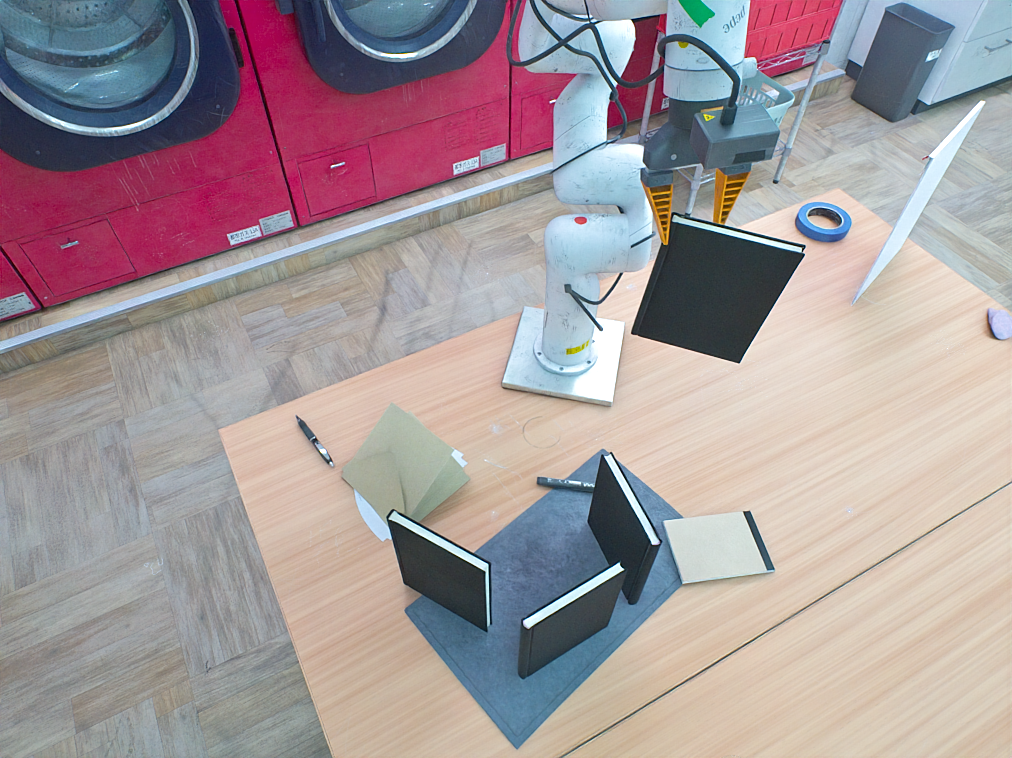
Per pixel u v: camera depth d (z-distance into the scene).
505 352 1.382
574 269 1.133
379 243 2.755
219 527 2.011
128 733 1.675
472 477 1.205
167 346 2.445
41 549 1.972
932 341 1.393
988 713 0.966
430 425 1.274
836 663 1.009
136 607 1.866
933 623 1.044
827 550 1.117
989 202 2.915
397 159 2.653
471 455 1.233
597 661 1.010
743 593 1.074
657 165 0.737
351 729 0.959
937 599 1.066
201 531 2.003
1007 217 2.853
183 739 1.666
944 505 1.166
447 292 2.604
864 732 0.952
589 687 0.991
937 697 0.979
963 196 2.941
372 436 1.200
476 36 2.373
